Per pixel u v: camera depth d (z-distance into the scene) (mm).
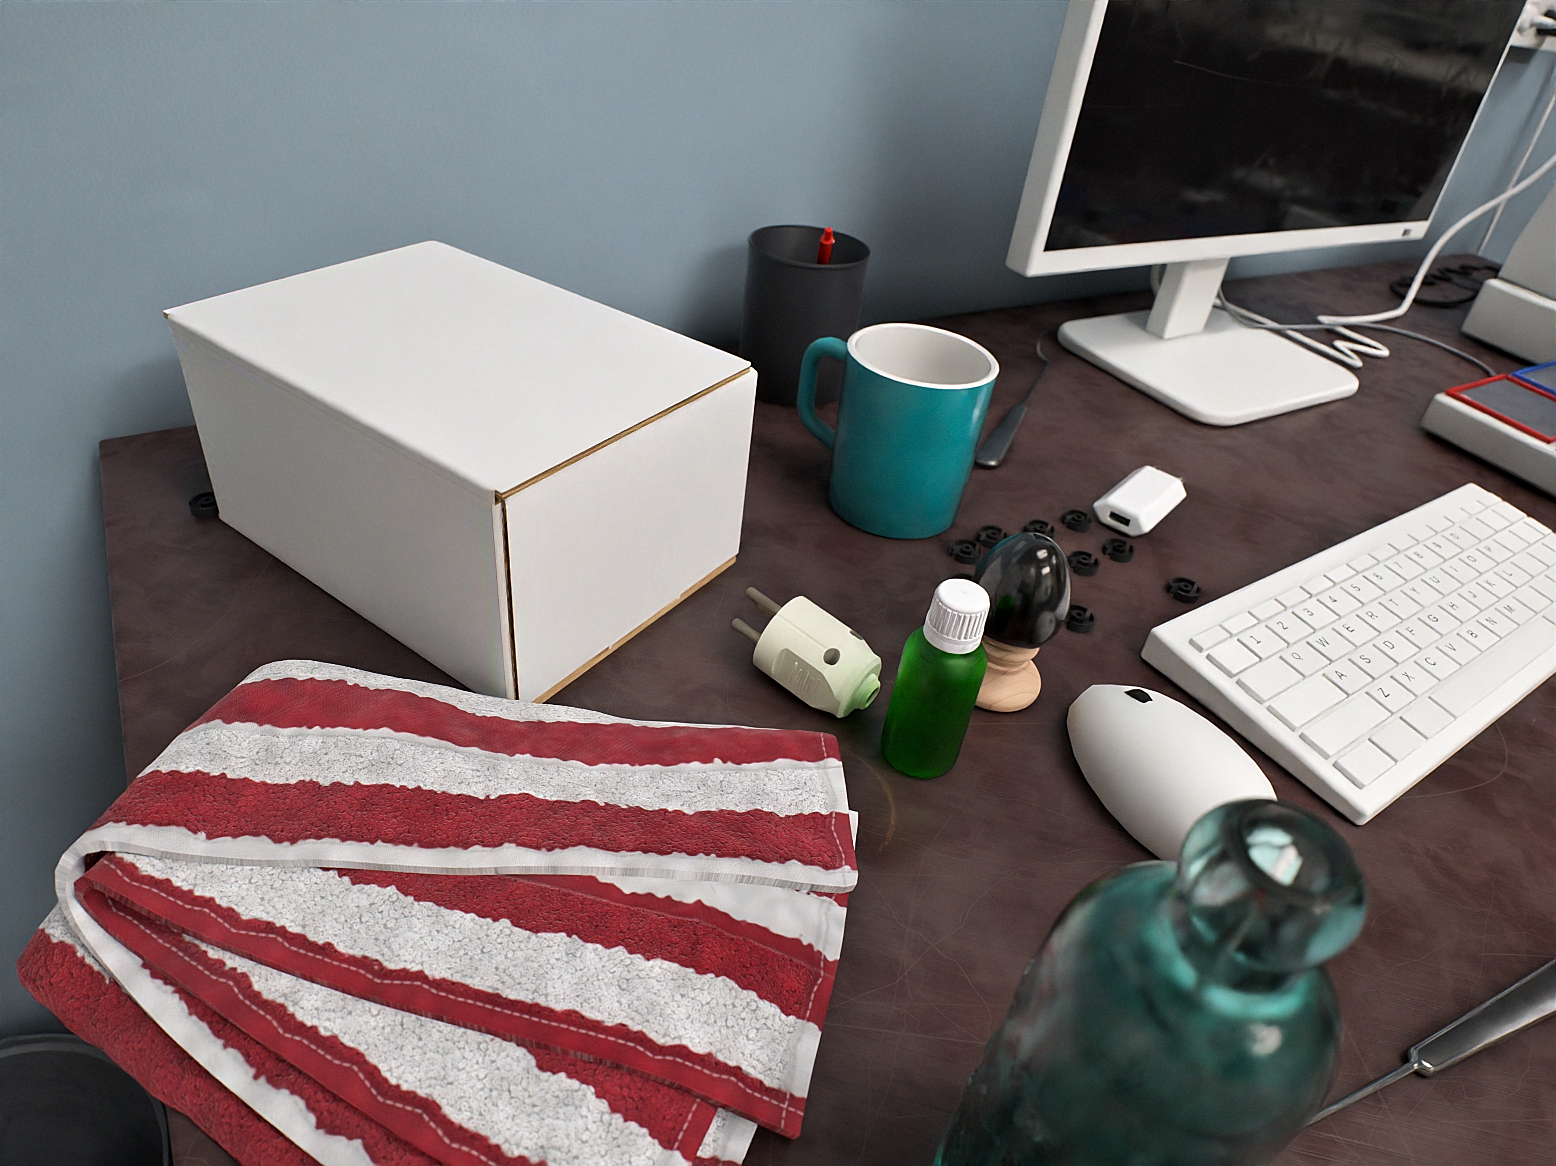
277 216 530
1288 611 495
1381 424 754
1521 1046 324
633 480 399
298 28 484
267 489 440
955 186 769
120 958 276
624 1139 255
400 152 545
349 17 493
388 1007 273
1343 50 657
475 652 394
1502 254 1362
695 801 347
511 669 388
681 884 315
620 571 420
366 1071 260
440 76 533
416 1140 249
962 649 363
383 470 373
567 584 391
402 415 370
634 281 670
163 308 525
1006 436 646
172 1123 261
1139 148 608
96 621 603
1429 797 421
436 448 353
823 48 643
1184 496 600
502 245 607
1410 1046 321
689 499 443
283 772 320
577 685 422
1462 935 361
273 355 400
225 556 466
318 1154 249
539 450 360
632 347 442
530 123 574
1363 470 682
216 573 455
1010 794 398
